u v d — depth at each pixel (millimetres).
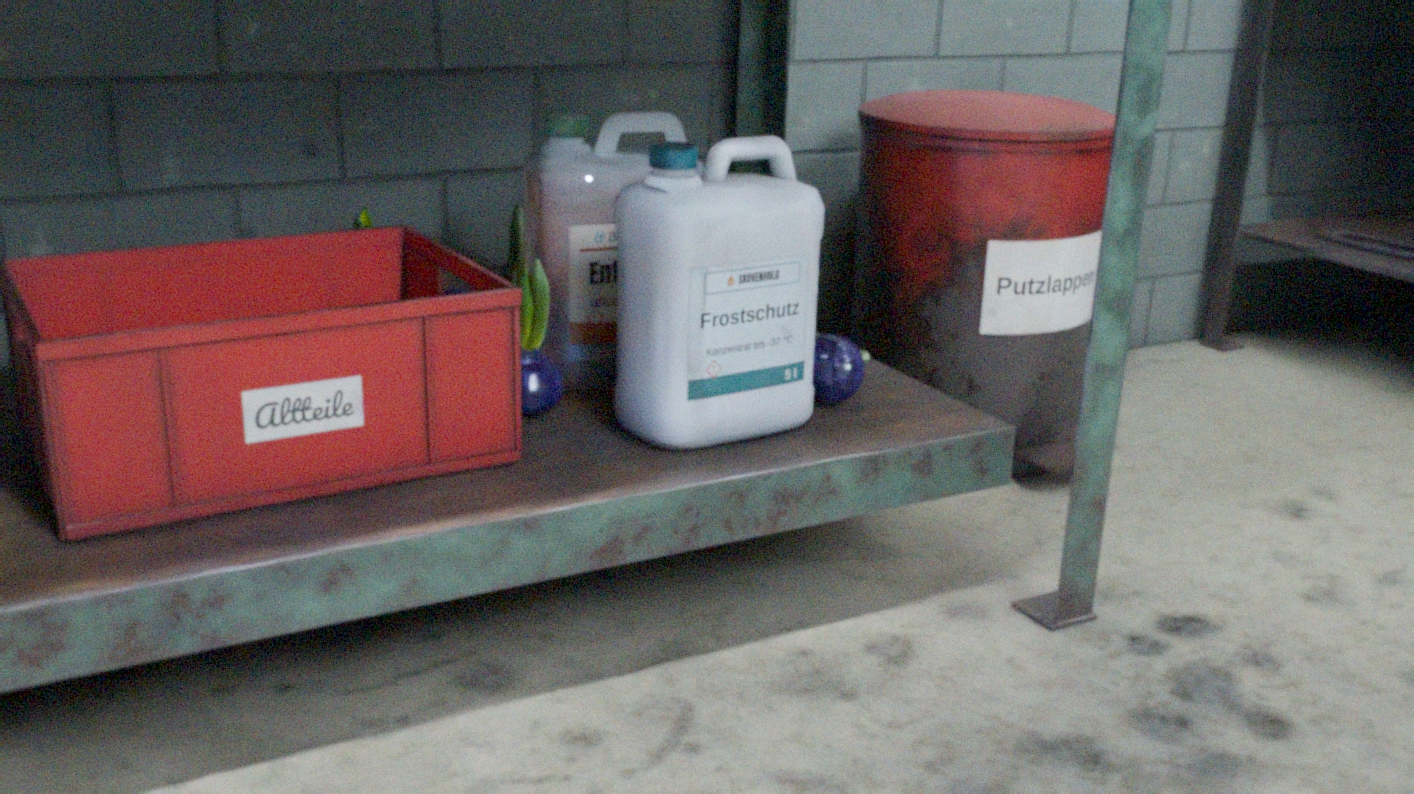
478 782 1171
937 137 1715
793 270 1360
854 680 1346
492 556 1205
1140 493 1811
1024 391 1813
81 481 1122
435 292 1443
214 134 1601
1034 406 1827
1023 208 1725
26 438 1347
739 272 1325
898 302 1815
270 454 1195
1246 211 2465
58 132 1523
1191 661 1400
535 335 1416
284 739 1223
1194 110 2331
